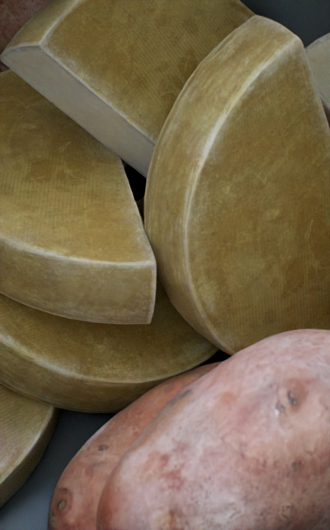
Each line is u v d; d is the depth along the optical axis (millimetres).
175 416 347
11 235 393
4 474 418
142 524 336
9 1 498
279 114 376
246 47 373
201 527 333
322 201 402
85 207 408
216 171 373
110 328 427
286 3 434
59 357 412
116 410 437
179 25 414
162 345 432
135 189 512
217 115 368
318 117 385
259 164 380
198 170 370
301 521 340
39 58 388
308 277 415
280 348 351
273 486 335
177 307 409
